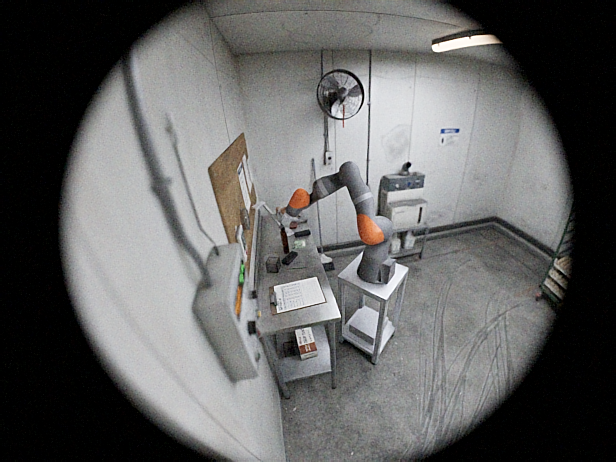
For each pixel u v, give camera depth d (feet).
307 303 4.183
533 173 8.695
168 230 1.418
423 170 9.011
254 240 5.471
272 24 3.962
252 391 2.761
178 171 1.690
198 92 2.394
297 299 4.284
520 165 9.282
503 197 10.513
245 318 2.036
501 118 8.577
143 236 1.126
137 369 0.834
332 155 7.835
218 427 1.458
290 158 7.757
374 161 8.420
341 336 6.300
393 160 8.551
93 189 0.769
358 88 6.488
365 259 4.986
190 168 1.957
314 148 7.762
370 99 7.285
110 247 0.838
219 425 1.504
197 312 1.561
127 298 0.891
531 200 9.011
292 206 5.086
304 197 5.014
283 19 3.753
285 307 4.128
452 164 9.150
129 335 0.848
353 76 6.415
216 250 2.083
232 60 5.544
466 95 7.860
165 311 1.215
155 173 1.263
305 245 5.919
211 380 1.624
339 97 6.408
